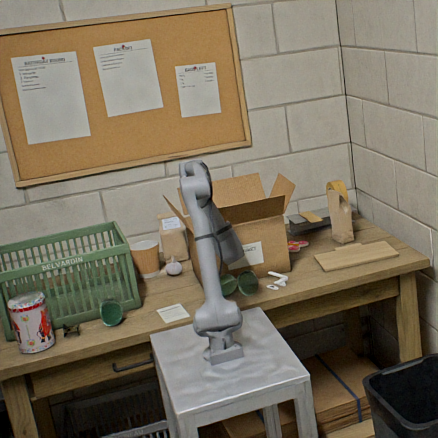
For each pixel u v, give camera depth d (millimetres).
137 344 2242
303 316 2460
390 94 2651
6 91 2556
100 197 2768
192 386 1847
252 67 2874
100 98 2678
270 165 2993
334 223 2757
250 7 2821
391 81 2622
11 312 2119
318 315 2481
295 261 2636
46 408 2761
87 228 2536
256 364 1920
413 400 2559
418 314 2618
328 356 3060
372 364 3152
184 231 2752
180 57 2754
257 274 2509
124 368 2192
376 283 2540
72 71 2622
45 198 2691
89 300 2468
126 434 2458
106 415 2725
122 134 2736
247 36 2841
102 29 2629
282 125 2975
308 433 1891
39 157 2644
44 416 2765
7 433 3347
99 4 2615
